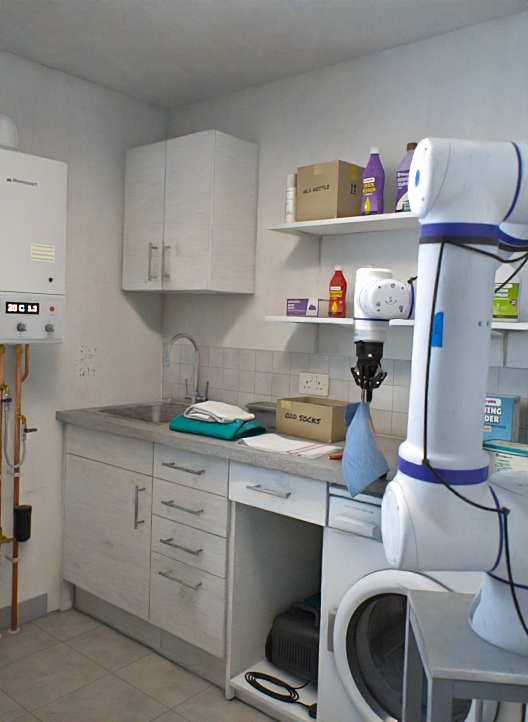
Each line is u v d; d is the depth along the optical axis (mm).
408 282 1599
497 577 1138
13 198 2332
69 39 2448
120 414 2969
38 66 2690
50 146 2752
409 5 2099
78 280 2894
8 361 2658
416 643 1320
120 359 3098
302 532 2529
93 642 2616
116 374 3085
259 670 2306
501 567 1111
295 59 2561
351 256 2553
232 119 2961
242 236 2799
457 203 1036
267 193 2830
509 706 1592
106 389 3044
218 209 2676
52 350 2812
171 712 2169
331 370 2612
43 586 2841
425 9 2122
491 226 1047
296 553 2505
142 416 3069
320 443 2273
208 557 2272
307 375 2679
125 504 2575
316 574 2621
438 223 1056
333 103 2601
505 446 1696
